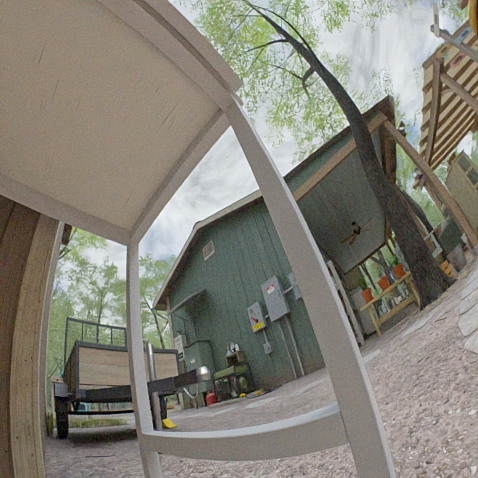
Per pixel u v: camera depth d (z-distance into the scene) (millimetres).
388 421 370
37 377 339
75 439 1167
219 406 3104
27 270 442
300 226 264
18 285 408
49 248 538
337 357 189
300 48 3595
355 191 4250
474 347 283
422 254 1687
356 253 7569
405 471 167
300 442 182
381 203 2249
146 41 327
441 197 1932
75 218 539
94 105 379
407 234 1873
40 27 202
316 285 230
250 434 226
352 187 4099
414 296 1991
